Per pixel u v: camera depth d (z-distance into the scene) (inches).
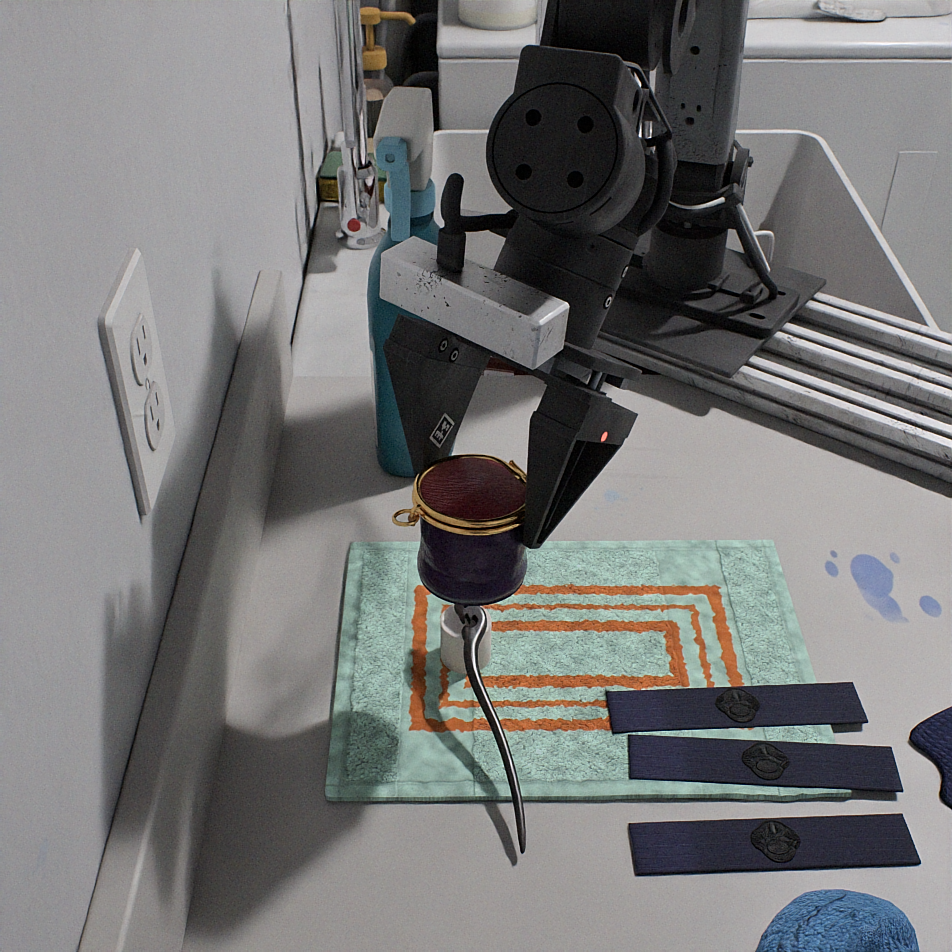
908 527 33.60
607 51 22.73
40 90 17.84
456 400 25.49
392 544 32.70
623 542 32.81
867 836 25.52
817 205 57.80
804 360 39.25
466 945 23.61
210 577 26.30
